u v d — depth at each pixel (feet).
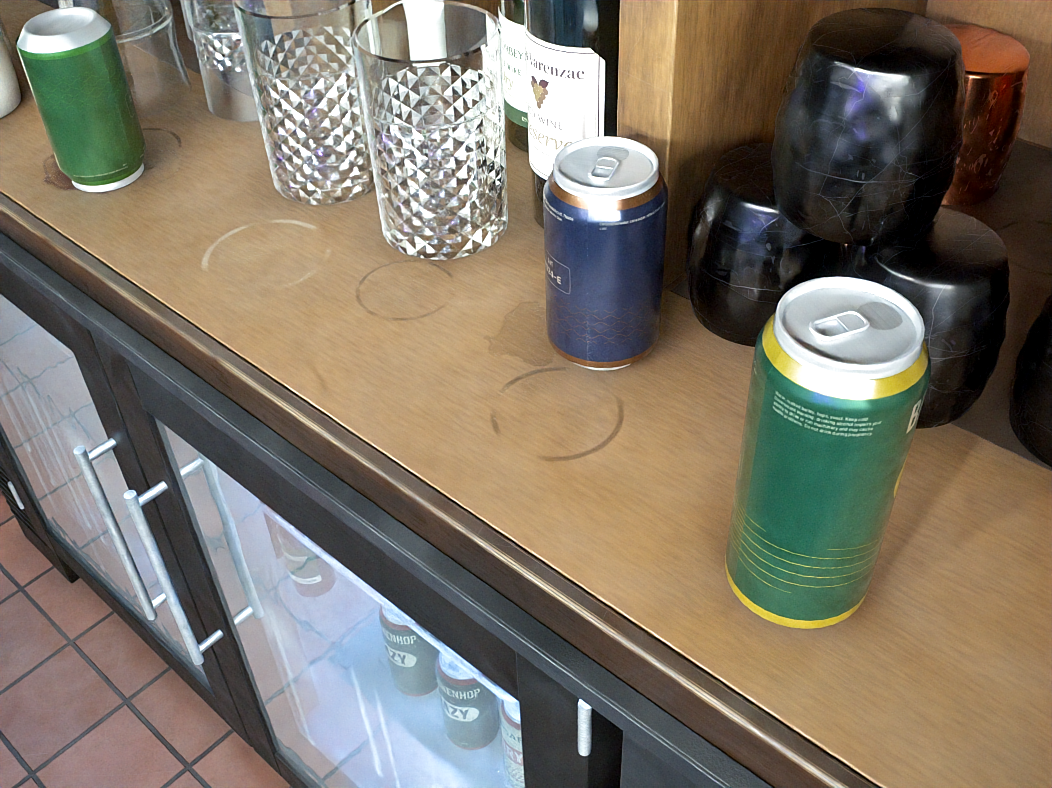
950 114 1.651
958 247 1.764
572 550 1.718
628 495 1.802
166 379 2.238
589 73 2.096
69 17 2.464
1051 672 1.513
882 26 1.686
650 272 1.891
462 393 2.009
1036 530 1.709
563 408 1.967
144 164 2.705
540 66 2.135
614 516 1.768
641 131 2.019
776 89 2.216
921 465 1.826
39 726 4.848
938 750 1.432
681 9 1.828
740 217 1.923
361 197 2.541
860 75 1.609
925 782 1.398
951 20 2.606
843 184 1.701
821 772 1.418
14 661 5.119
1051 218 2.368
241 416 2.131
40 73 2.382
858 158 1.666
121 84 2.493
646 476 1.833
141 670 5.060
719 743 1.551
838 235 1.774
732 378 2.011
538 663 1.715
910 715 1.473
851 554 1.449
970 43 2.322
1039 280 2.199
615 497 1.800
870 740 1.448
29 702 4.945
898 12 1.726
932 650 1.550
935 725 1.460
